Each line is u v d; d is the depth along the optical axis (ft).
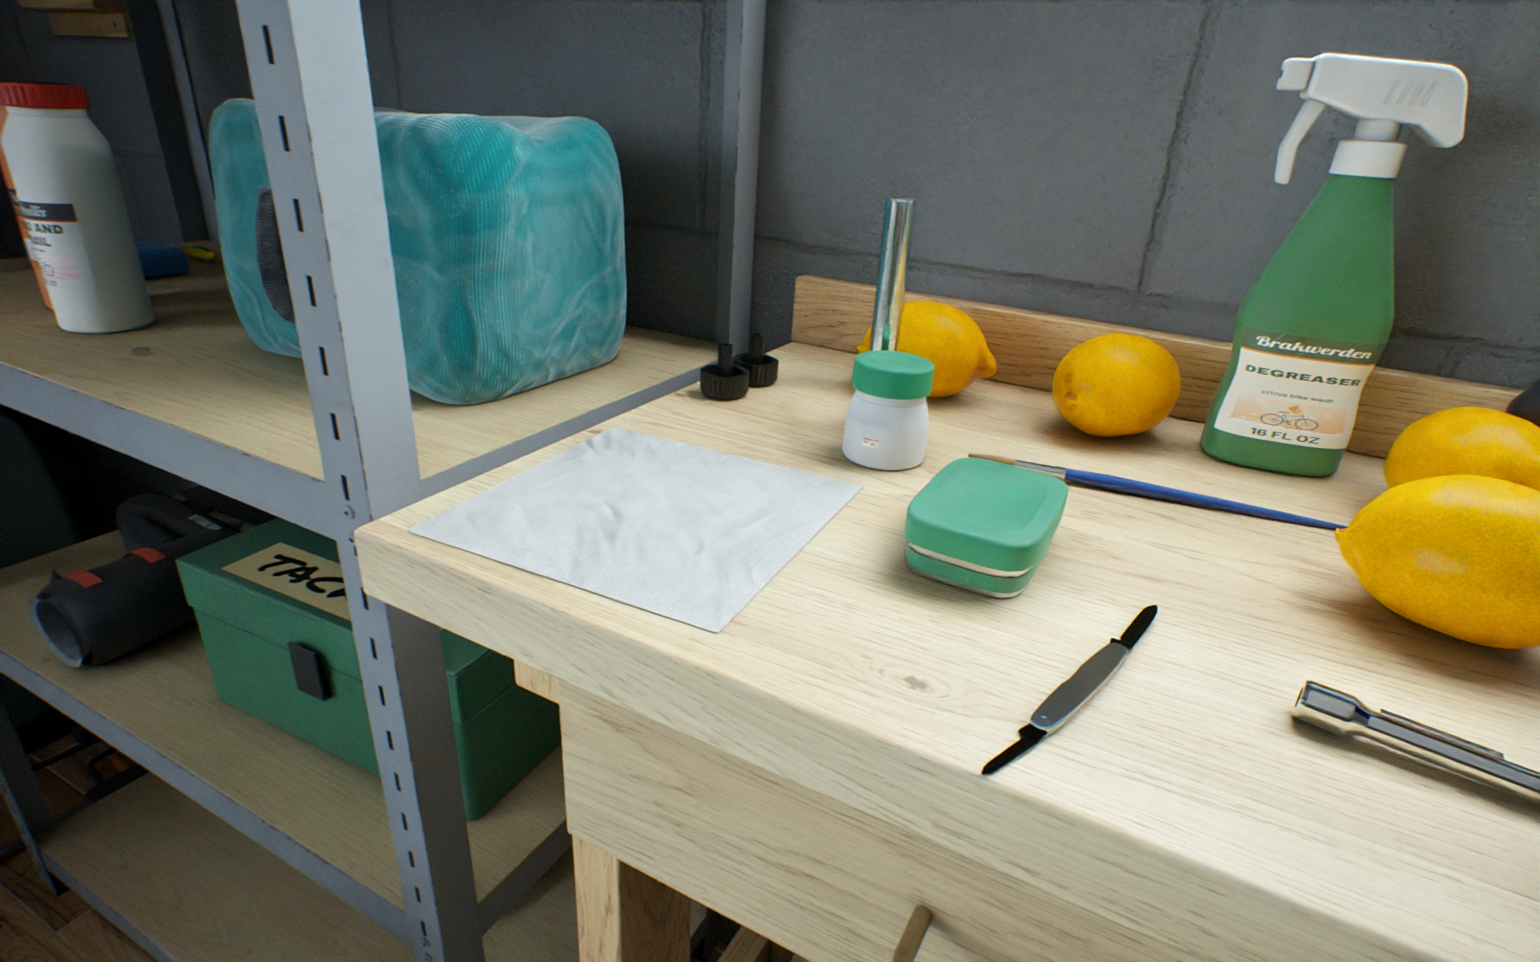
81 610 2.874
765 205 2.539
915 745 0.965
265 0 1.247
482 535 1.349
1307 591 1.350
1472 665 1.184
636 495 1.518
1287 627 1.246
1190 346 2.056
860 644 1.142
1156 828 0.871
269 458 1.735
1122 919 0.899
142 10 3.490
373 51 3.063
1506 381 1.842
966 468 1.468
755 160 2.477
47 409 2.143
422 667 1.820
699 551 1.344
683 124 2.572
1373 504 1.274
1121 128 2.020
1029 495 1.383
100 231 2.371
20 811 3.766
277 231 2.107
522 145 1.932
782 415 1.963
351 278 1.432
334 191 1.365
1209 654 1.169
